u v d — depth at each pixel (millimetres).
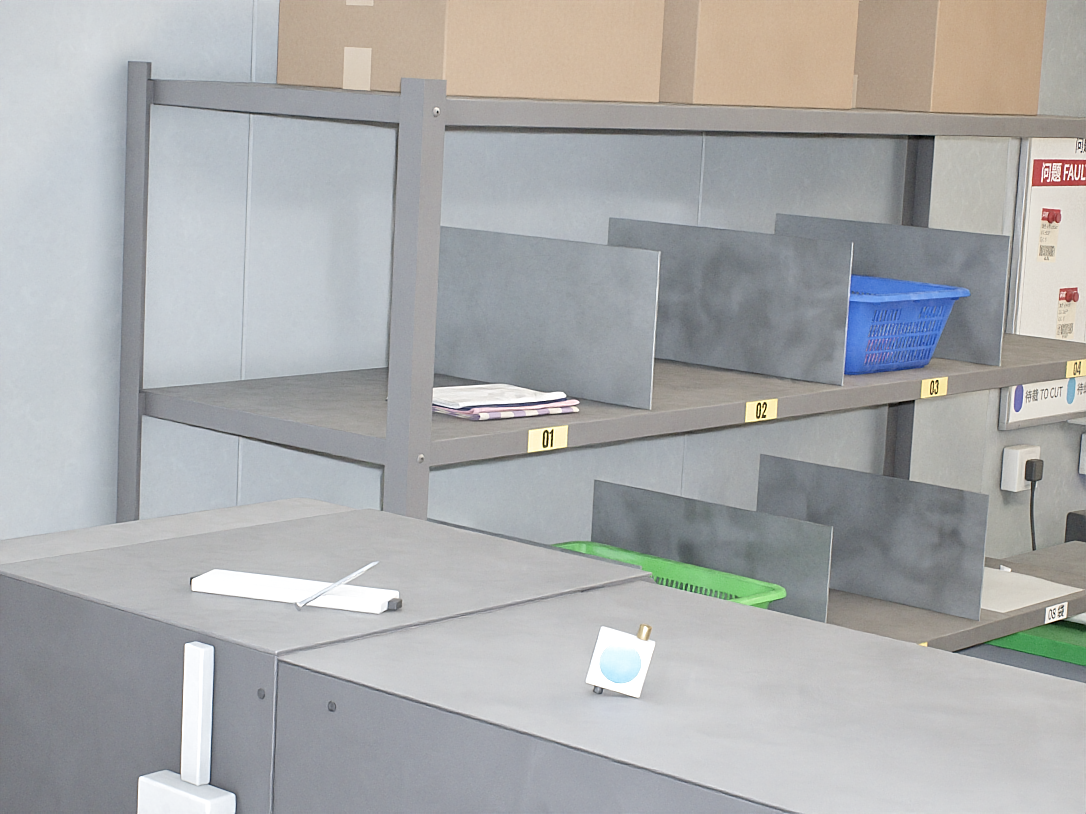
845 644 1586
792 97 3218
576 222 3543
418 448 2587
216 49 2963
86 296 2859
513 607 1643
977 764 1322
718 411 3029
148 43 2879
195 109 2950
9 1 2717
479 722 1367
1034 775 1307
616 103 2807
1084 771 1320
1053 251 4644
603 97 2904
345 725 1441
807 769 1296
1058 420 4744
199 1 2931
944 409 4436
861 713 1416
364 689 1428
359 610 1588
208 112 2967
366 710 1428
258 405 2815
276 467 3139
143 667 1562
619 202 3615
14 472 2813
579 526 3647
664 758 1302
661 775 1282
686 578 3364
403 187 2549
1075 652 4132
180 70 2923
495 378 3112
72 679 1613
